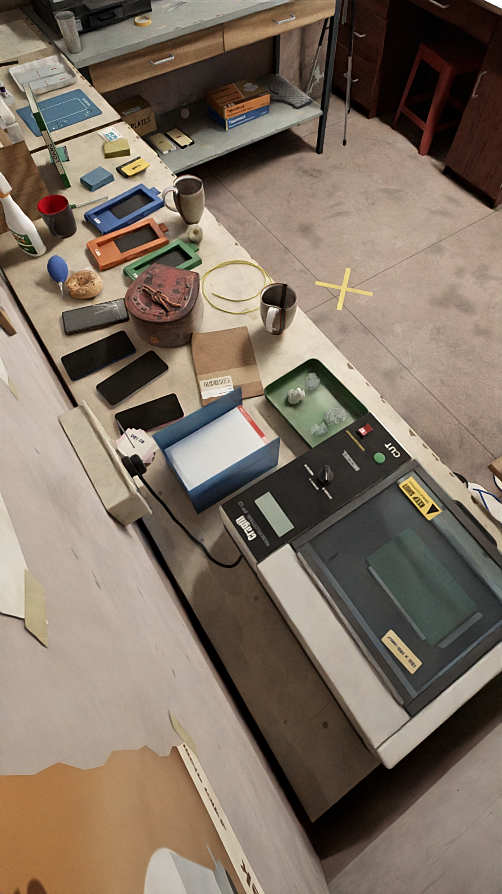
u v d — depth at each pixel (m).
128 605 0.393
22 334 0.852
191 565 0.832
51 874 0.118
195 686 0.475
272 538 0.702
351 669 0.619
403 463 0.760
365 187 2.571
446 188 2.560
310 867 0.512
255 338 1.072
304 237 2.388
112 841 0.153
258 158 2.706
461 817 0.497
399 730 0.588
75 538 0.351
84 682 0.212
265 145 2.765
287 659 0.759
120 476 0.600
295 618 0.649
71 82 1.590
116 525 0.597
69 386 1.016
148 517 0.875
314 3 2.026
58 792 0.141
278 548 0.697
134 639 0.346
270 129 2.429
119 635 0.313
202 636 0.827
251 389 1.001
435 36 2.679
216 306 1.119
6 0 1.855
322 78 2.945
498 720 0.640
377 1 2.407
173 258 1.191
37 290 1.151
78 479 0.520
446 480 0.903
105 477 0.599
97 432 0.631
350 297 2.191
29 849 0.116
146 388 1.011
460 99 2.784
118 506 0.591
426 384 1.957
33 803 0.127
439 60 2.359
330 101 2.981
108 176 1.334
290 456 0.931
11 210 1.097
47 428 0.517
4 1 1.854
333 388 1.002
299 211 2.483
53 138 1.453
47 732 0.158
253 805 0.412
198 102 2.557
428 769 0.647
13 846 0.112
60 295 1.142
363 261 2.302
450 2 2.106
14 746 0.136
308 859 0.530
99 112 1.515
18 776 0.128
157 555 0.892
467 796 0.525
